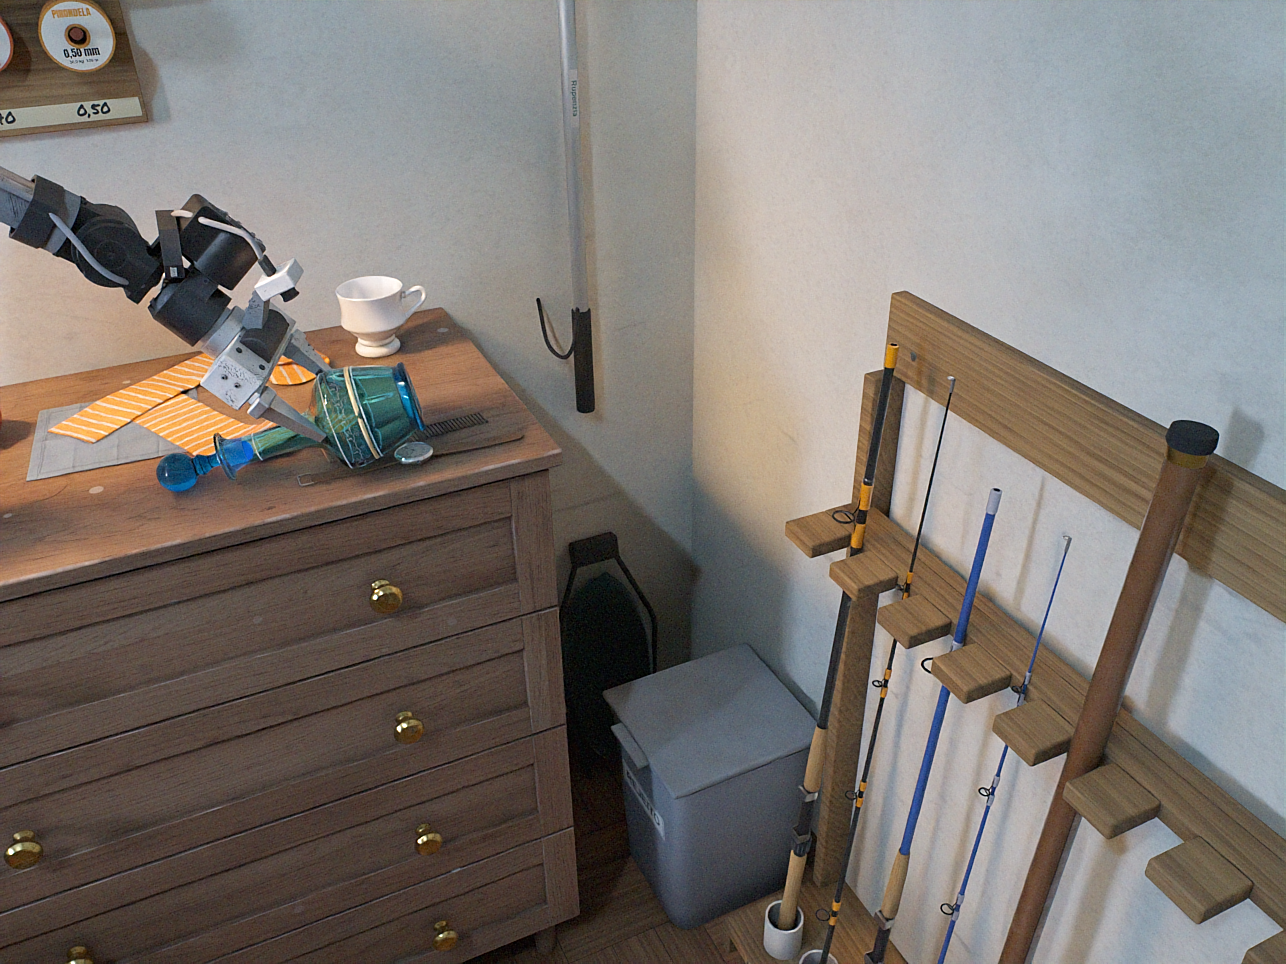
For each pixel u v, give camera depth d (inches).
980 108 39.48
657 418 67.72
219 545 39.75
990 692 40.32
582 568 70.85
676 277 63.47
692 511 72.50
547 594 48.15
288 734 46.08
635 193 59.79
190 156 49.37
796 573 61.04
